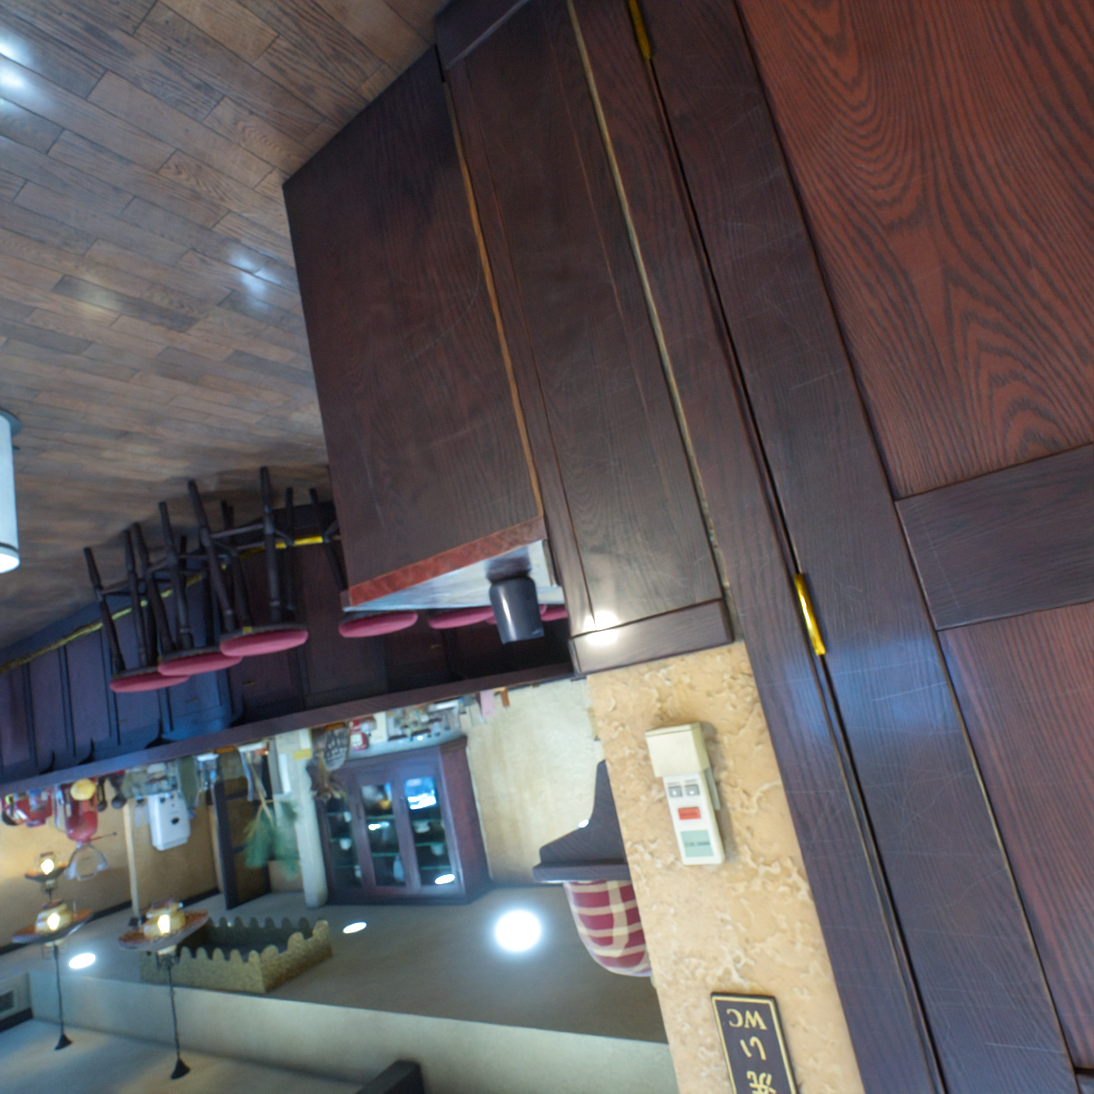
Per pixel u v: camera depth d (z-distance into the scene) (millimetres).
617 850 927
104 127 1159
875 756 717
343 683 3131
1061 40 655
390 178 1183
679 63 864
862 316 747
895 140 733
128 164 1239
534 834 4429
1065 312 647
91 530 3003
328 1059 3207
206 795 6493
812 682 745
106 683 4121
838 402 748
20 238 1352
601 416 907
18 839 6088
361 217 1222
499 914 4002
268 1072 3383
